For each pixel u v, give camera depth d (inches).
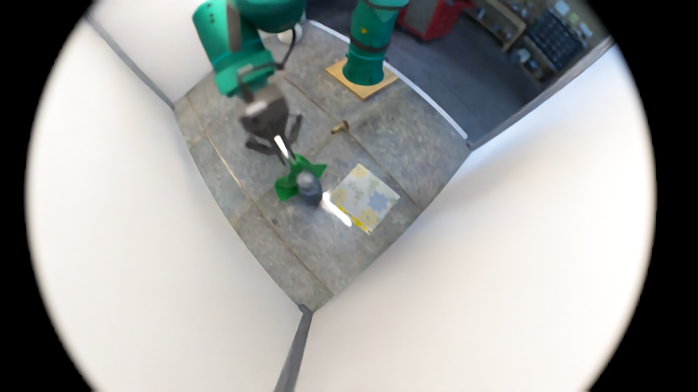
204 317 7.32
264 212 21.21
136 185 8.14
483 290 5.23
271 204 21.42
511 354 2.26
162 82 18.72
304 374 8.00
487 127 63.54
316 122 23.60
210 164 22.03
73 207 2.36
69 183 2.27
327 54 26.32
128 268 4.61
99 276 2.72
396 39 71.15
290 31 23.61
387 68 25.42
